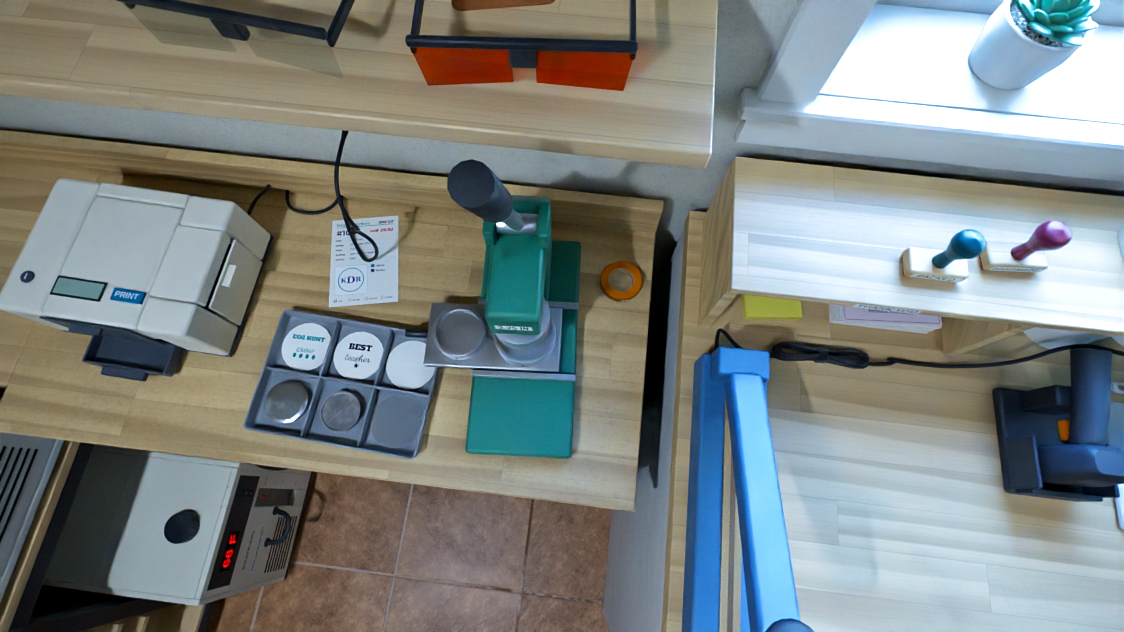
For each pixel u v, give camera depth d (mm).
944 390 740
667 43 419
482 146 768
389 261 848
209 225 741
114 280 716
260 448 762
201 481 1168
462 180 324
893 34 624
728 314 773
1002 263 605
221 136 823
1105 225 640
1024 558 676
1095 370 631
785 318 766
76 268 721
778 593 484
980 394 739
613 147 395
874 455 714
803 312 774
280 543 1390
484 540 1513
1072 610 659
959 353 741
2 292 710
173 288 712
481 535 1517
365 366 793
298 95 403
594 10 429
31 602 908
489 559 1499
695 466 665
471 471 754
